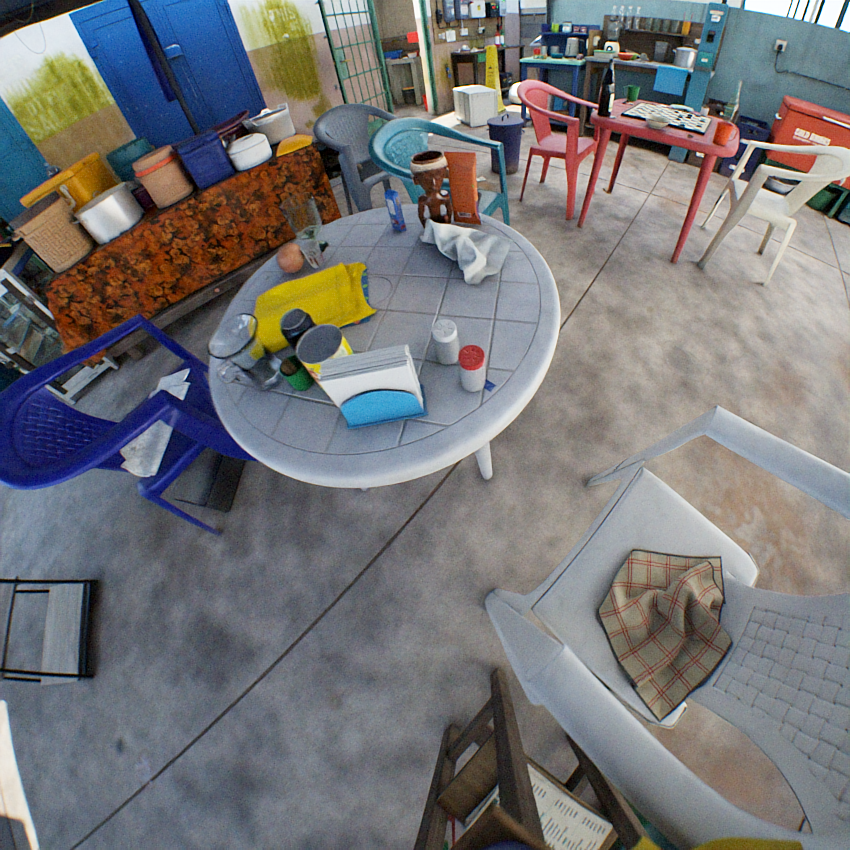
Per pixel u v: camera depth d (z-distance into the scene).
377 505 1.035
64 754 0.419
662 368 1.227
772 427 0.968
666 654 0.381
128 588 0.845
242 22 2.013
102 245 1.261
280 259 0.706
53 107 1.346
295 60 2.539
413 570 0.888
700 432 0.461
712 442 0.991
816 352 1.125
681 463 0.970
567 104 3.441
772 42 1.681
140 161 1.183
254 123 1.594
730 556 0.473
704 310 1.393
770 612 0.341
